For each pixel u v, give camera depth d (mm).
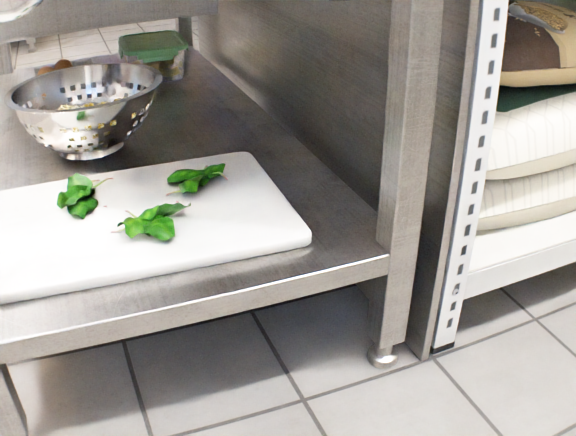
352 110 869
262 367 805
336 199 825
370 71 797
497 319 883
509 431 687
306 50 980
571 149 882
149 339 853
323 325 882
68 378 776
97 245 696
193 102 1186
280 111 1149
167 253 682
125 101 866
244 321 892
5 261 663
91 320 597
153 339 854
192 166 886
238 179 846
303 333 867
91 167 923
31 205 784
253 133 1037
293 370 800
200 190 818
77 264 660
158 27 2751
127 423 711
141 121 953
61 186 833
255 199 794
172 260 669
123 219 750
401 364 805
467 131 661
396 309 749
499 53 622
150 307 618
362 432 701
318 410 735
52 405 731
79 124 861
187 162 898
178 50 1265
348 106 879
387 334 766
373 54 780
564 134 790
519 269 814
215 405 743
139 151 975
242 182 838
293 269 680
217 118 1104
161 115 1123
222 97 1210
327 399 751
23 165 936
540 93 808
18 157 965
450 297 776
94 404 737
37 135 889
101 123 958
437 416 718
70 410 725
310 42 959
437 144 684
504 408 722
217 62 1509
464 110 632
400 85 612
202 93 1236
